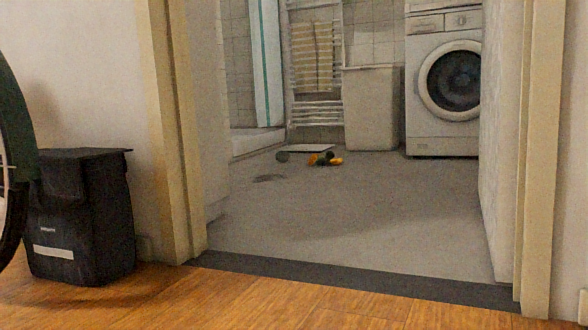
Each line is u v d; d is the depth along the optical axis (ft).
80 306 3.270
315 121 11.370
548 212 2.621
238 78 12.052
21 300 3.423
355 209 5.384
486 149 4.347
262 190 6.655
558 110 2.499
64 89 4.135
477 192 5.859
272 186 6.887
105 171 3.494
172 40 3.728
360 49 10.538
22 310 3.258
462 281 3.332
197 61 4.838
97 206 3.432
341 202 5.737
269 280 3.534
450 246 4.036
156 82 3.628
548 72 2.483
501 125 3.041
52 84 4.187
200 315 3.042
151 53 3.591
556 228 2.655
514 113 2.999
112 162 3.562
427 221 4.780
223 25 11.925
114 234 3.577
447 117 8.042
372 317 2.893
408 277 3.450
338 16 10.600
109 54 3.827
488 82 4.193
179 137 3.895
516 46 2.917
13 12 4.215
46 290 3.578
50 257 3.657
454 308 2.949
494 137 3.480
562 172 2.585
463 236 4.271
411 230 4.522
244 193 6.527
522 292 2.805
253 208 5.683
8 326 3.037
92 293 3.476
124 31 3.711
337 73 10.548
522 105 2.748
